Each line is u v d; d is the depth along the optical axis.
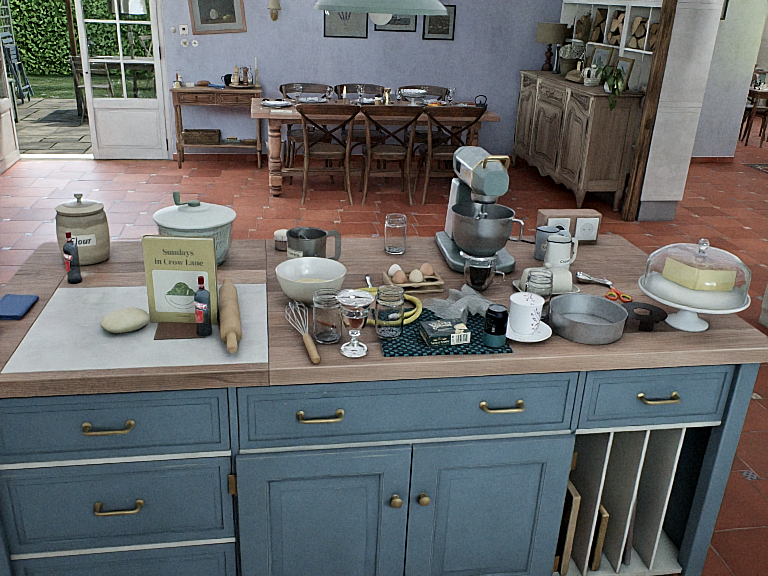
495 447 1.894
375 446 1.853
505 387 1.853
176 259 1.795
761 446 3.068
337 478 1.859
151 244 1.779
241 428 1.772
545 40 7.329
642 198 6.074
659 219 6.192
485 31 7.575
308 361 1.703
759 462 2.958
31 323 1.832
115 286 2.077
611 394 1.915
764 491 2.782
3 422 1.663
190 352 1.721
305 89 7.060
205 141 7.261
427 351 1.766
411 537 1.970
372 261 2.355
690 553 2.180
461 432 1.885
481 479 1.930
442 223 5.887
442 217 6.047
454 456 1.884
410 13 1.636
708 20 5.558
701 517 2.123
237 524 1.886
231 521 1.879
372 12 1.622
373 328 1.885
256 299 2.030
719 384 1.964
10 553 1.808
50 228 5.371
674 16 5.485
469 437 1.896
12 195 6.143
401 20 7.389
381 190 6.794
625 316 1.893
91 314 1.895
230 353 1.725
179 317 1.858
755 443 3.087
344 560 1.965
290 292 1.950
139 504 1.797
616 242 2.646
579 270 2.354
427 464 1.880
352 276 2.224
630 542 2.181
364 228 5.679
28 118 9.538
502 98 7.888
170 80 7.266
